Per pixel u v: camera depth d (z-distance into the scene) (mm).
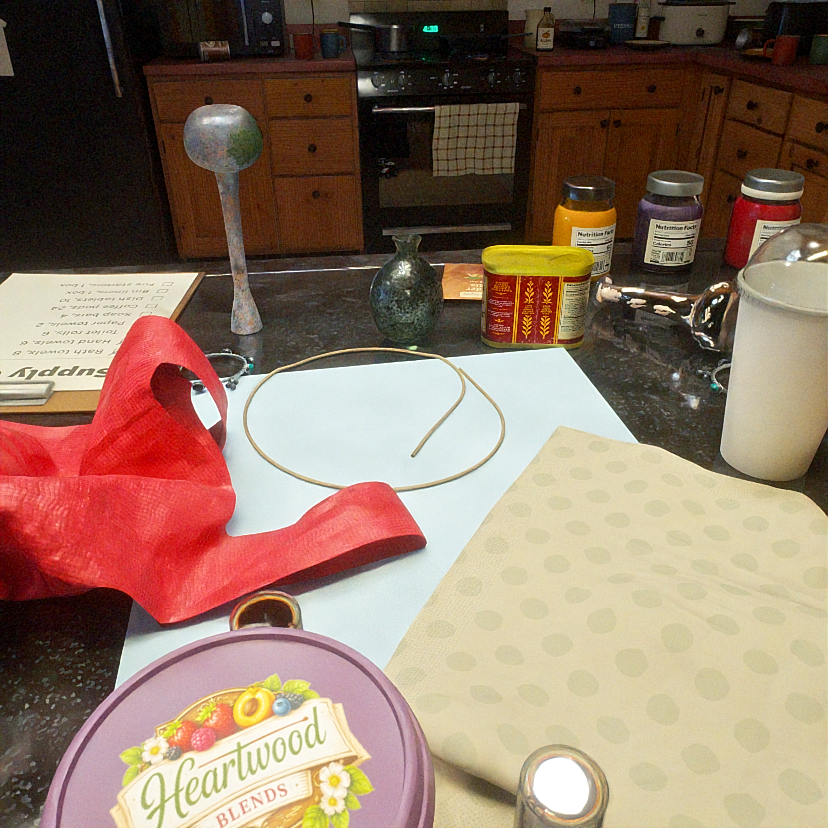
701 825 291
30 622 410
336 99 3091
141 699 235
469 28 3503
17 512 352
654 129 3307
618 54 3107
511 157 3194
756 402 490
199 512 443
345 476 518
